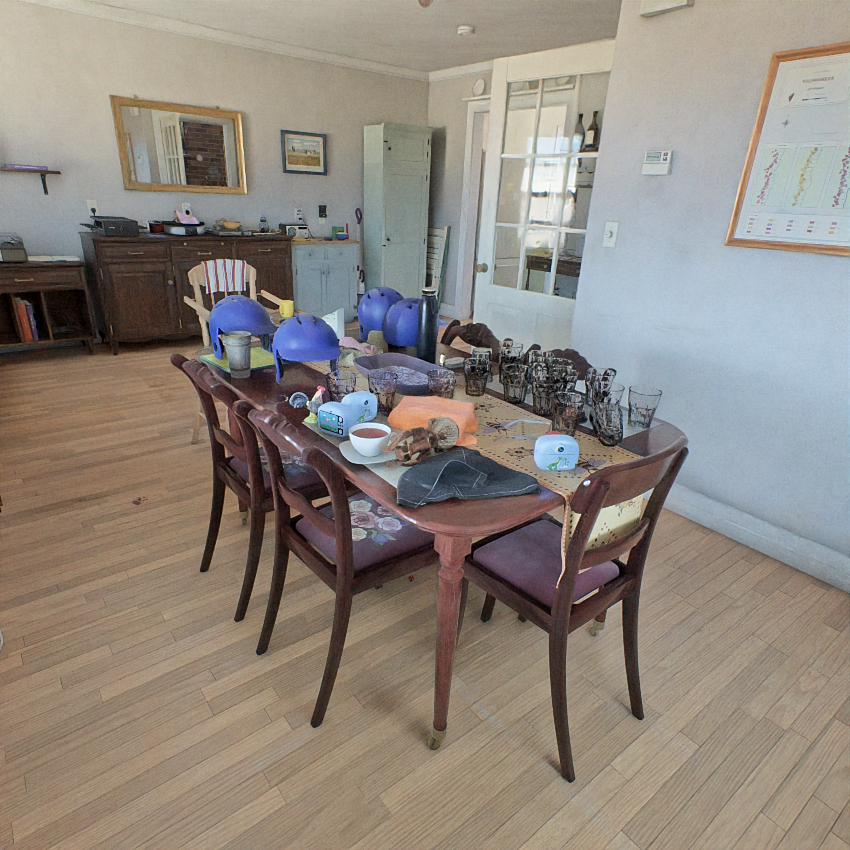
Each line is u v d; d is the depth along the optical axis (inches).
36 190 174.78
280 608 79.30
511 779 58.13
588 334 115.88
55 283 169.68
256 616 77.71
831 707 68.60
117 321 180.32
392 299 93.37
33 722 62.28
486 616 77.95
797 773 60.65
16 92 165.62
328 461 51.16
